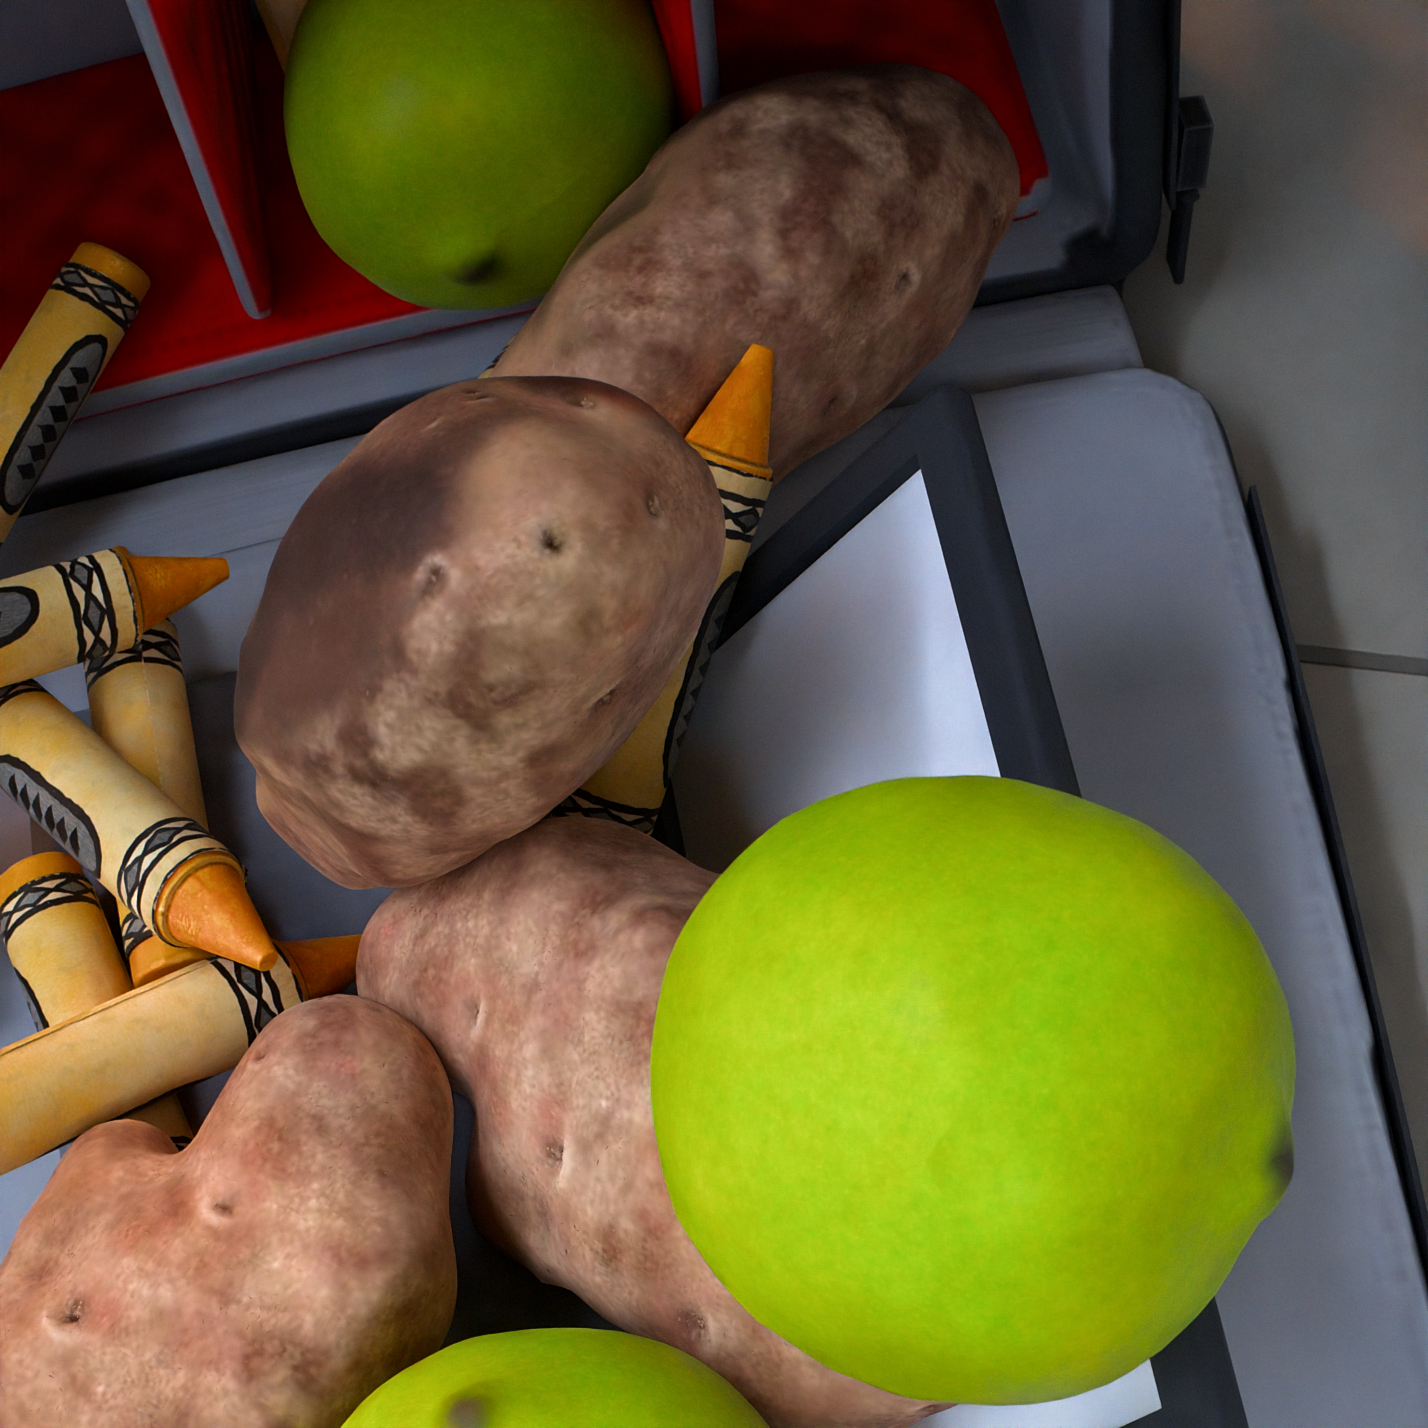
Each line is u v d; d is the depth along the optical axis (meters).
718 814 0.373
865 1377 0.272
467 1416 0.289
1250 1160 0.264
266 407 0.420
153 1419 0.303
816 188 0.355
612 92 0.363
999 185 0.387
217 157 0.363
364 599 0.280
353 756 0.295
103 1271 0.312
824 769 0.355
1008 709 0.323
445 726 0.289
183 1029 0.345
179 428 0.418
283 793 0.318
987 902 0.251
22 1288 0.316
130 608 0.362
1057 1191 0.248
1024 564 0.407
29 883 0.361
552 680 0.285
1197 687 0.401
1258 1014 0.262
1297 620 0.431
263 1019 0.353
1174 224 0.431
